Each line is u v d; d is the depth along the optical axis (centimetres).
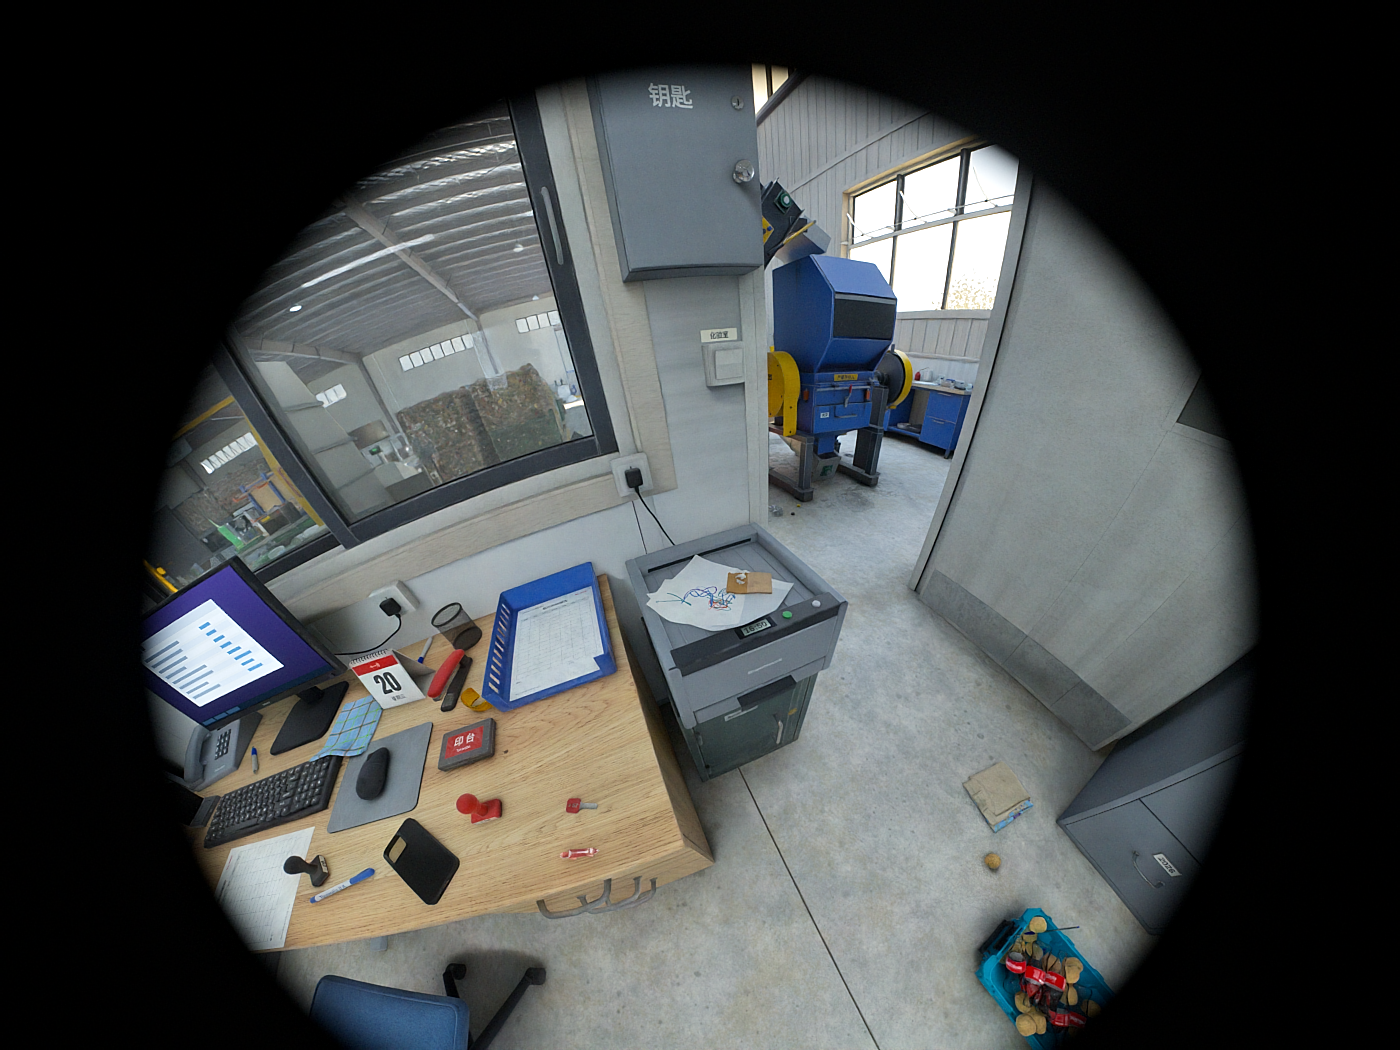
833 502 262.7
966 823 85.0
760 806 102.1
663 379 59.3
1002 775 90.3
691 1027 58.1
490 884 33.7
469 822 40.0
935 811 90.2
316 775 43.5
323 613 57.6
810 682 86.8
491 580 73.5
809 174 310.7
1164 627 60.0
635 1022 59.5
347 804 41.2
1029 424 81.8
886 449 370.8
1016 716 107.2
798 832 94.1
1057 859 68.7
